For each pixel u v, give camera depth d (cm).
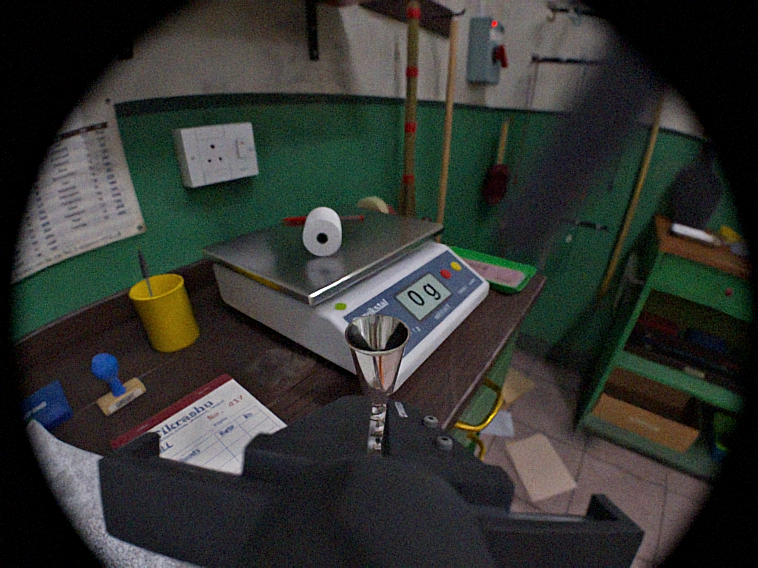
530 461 118.1
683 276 86.0
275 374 39.0
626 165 114.3
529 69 112.4
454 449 12.1
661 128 101.0
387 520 5.2
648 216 117.1
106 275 44.5
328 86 65.0
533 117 126.7
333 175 75.3
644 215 117.9
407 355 35.9
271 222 66.0
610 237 129.3
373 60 72.0
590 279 141.8
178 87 43.3
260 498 7.5
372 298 38.8
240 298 45.7
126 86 37.4
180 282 40.8
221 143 48.8
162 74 40.7
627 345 113.2
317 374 39.0
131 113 39.6
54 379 36.6
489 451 125.8
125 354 41.5
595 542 7.5
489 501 8.6
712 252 81.7
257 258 40.9
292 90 58.8
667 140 101.5
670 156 103.3
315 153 68.9
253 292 42.5
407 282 43.2
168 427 30.6
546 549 7.5
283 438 9.6
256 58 50.9
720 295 80.8
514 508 106.1
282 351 42.6
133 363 40.0
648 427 117.1
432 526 5.3
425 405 35.0
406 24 75.7
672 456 111.0
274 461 8.6
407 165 84.3
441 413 34.1
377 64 73.4
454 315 43.2
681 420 125.1
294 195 68.4
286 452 8.7
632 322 100.7
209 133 46.7
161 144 44.6
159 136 44.0
